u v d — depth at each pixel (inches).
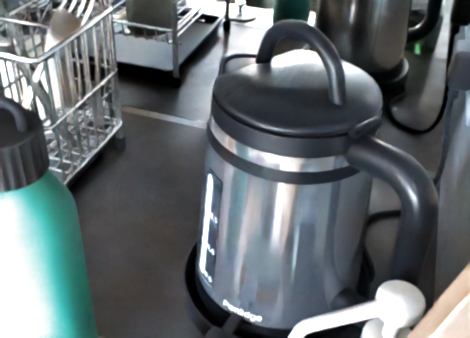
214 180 17.13
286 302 17.97
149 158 28.36
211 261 18.63
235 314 18.81
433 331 8.93
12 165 12.56
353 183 16.28
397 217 25.60
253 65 17.29
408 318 12.40
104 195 25.89
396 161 14.53
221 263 18.23
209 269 18.90
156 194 26.12
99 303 20.90
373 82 16.98
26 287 14.10
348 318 12.43
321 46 15.22
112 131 20.82
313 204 16.02
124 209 25.18
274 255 17.00
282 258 17.02
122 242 23.51
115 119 21.52
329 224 16.60
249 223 16.70
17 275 13.81
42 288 14.32
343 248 17.53
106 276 21.97
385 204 26.30
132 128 30.49
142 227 24.30
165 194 26.15
